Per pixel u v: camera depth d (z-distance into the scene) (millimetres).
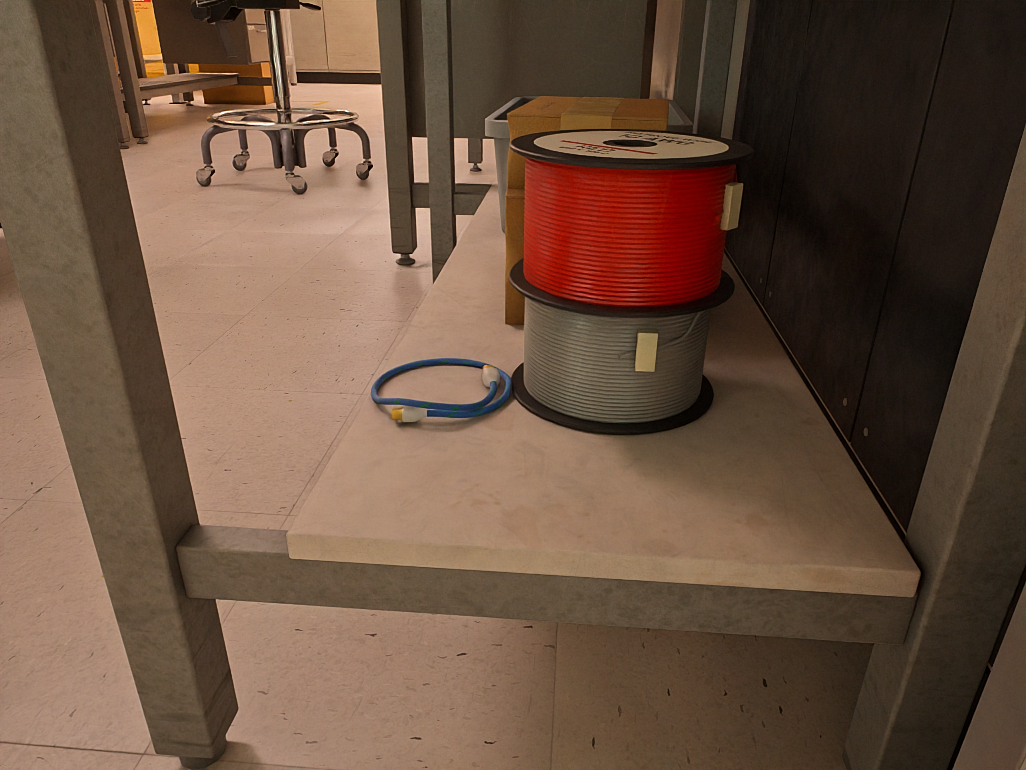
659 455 531
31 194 361
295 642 662
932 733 465
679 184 472
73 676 625
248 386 1127
